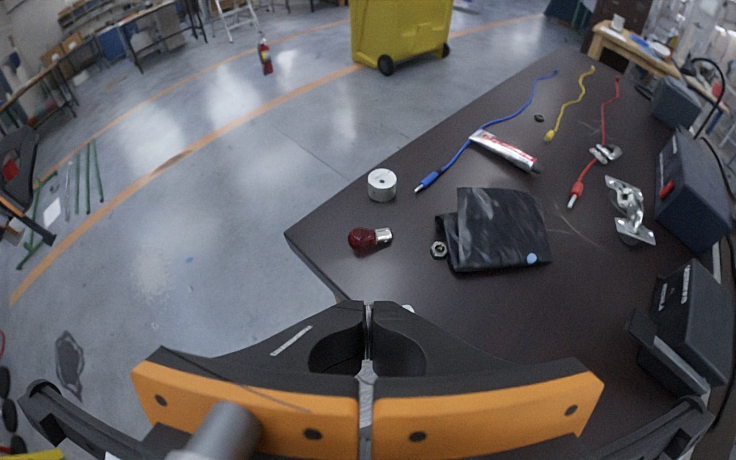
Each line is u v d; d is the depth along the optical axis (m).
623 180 0.360
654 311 0.214
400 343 0.081
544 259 0.263
